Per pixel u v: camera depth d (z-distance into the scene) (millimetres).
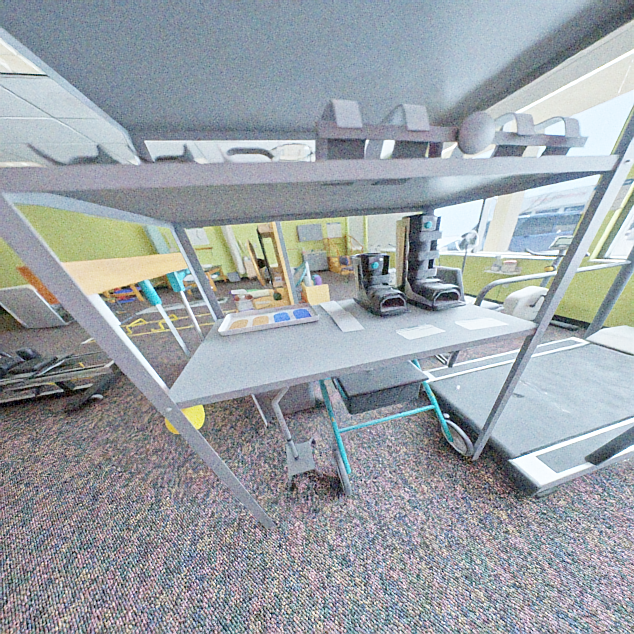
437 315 728
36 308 3527
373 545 747
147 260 514
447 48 403
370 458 1041
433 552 718
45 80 1744
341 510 851
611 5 349
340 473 857
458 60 434
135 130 574
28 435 1373
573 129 387
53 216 5425
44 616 659
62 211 5419
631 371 1269
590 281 1944
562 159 358
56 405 1641
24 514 936
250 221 746
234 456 1112
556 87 1842
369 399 955
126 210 463
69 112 2139
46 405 1652
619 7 353
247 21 323
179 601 665
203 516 872
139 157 269
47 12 288
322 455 1076
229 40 350
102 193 330
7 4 275
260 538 791
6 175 221
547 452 862
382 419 1018
